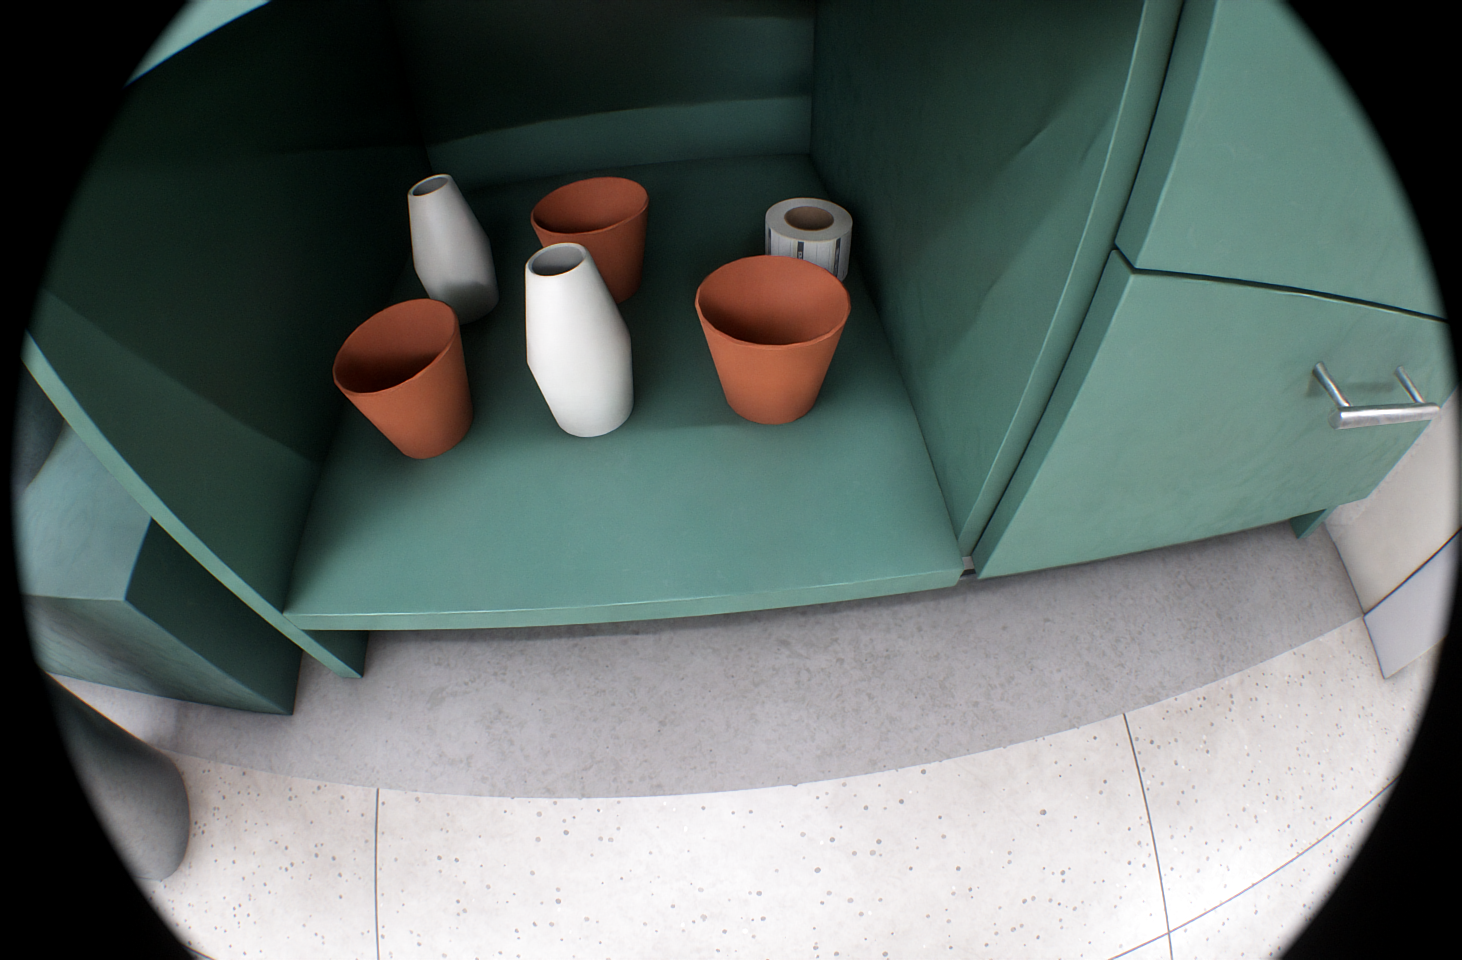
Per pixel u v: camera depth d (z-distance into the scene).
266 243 0.354
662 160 0.707
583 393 0.409
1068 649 0.469
